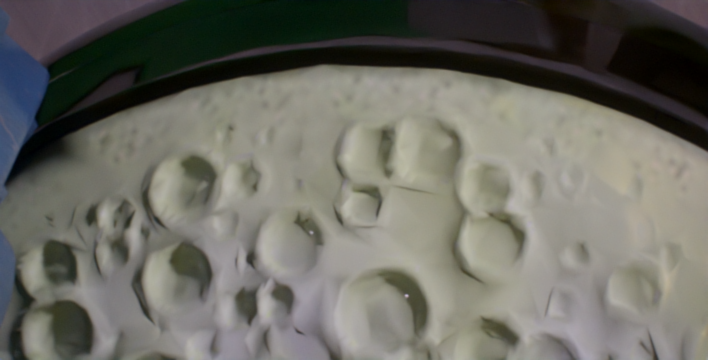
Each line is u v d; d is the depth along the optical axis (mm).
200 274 83
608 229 82
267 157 84
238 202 83
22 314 85
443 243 82
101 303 84
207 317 82
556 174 83
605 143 84
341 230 82
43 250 86
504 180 83
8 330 85
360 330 81
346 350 81
